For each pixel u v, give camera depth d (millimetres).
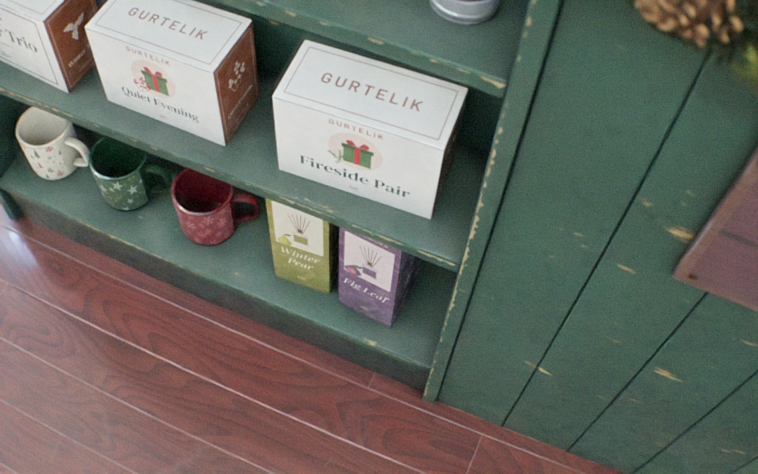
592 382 875
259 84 883
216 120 805
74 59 850
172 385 1099
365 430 1080
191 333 1139
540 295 772
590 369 852
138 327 1140
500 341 883
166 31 765
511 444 1078
